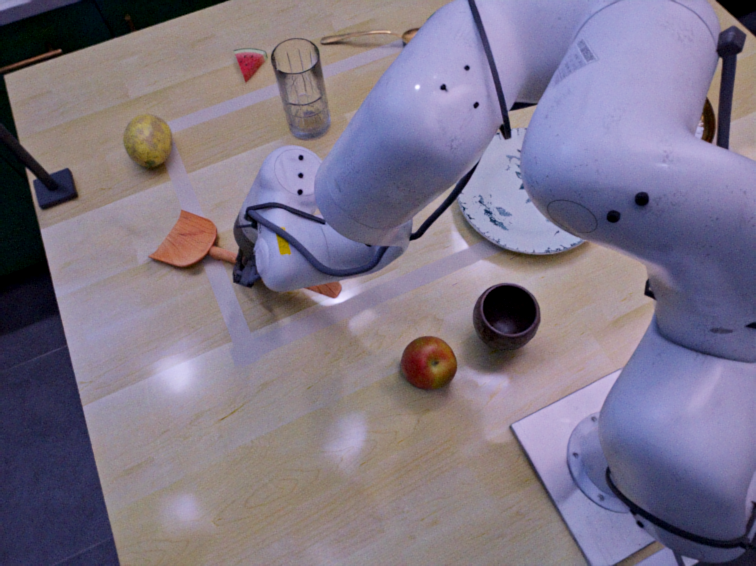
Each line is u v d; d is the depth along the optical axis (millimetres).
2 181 1403
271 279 547
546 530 680
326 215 436
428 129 321
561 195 265
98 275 846
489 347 782
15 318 1743
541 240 836
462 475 709
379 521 688
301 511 695
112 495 709
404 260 844
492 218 859
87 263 855
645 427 334
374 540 679
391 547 676
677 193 243
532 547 672
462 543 676
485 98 336
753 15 2239
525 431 719
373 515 692
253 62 1006
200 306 820
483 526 683
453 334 791
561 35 350
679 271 286
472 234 861
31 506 1503
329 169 412
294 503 700
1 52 1142
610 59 277
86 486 1521
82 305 825
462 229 865
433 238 860
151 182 918
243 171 923
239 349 789
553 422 723
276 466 719
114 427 746
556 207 275
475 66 335
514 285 727
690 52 287
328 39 1039
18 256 1645
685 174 240
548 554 668
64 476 1534
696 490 331
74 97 1003
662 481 345
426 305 812
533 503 693
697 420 322
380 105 334
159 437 739
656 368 351
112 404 760
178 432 741
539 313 711
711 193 242
